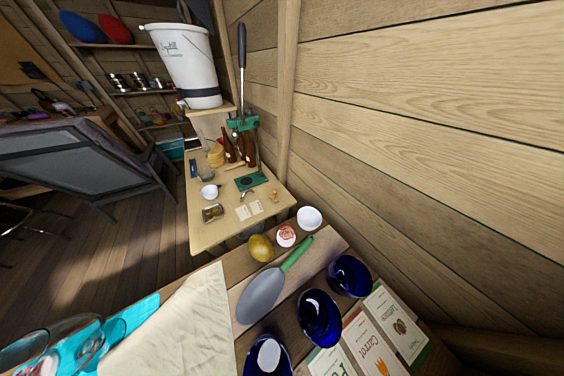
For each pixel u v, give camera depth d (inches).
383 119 10.60
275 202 26.09
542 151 5.86
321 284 13.42
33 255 44.85
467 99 7.02
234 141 45.28
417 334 10.81
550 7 4.82
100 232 51.35
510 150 6.50
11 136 26.29
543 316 7.36
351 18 10.02
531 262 7.09
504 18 5.55
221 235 21.28
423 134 8.94
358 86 11.29
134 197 65.18
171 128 86.05
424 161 9.39
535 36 5.19
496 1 5.56
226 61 34.08
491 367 8.92
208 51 30.99
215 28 36.85
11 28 43.41
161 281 39.67
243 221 23.19
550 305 7.04
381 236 14.68
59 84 55.82
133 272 41.37
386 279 16.28
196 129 37.06
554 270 6.60
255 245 13.81
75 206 60.93
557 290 6.71
